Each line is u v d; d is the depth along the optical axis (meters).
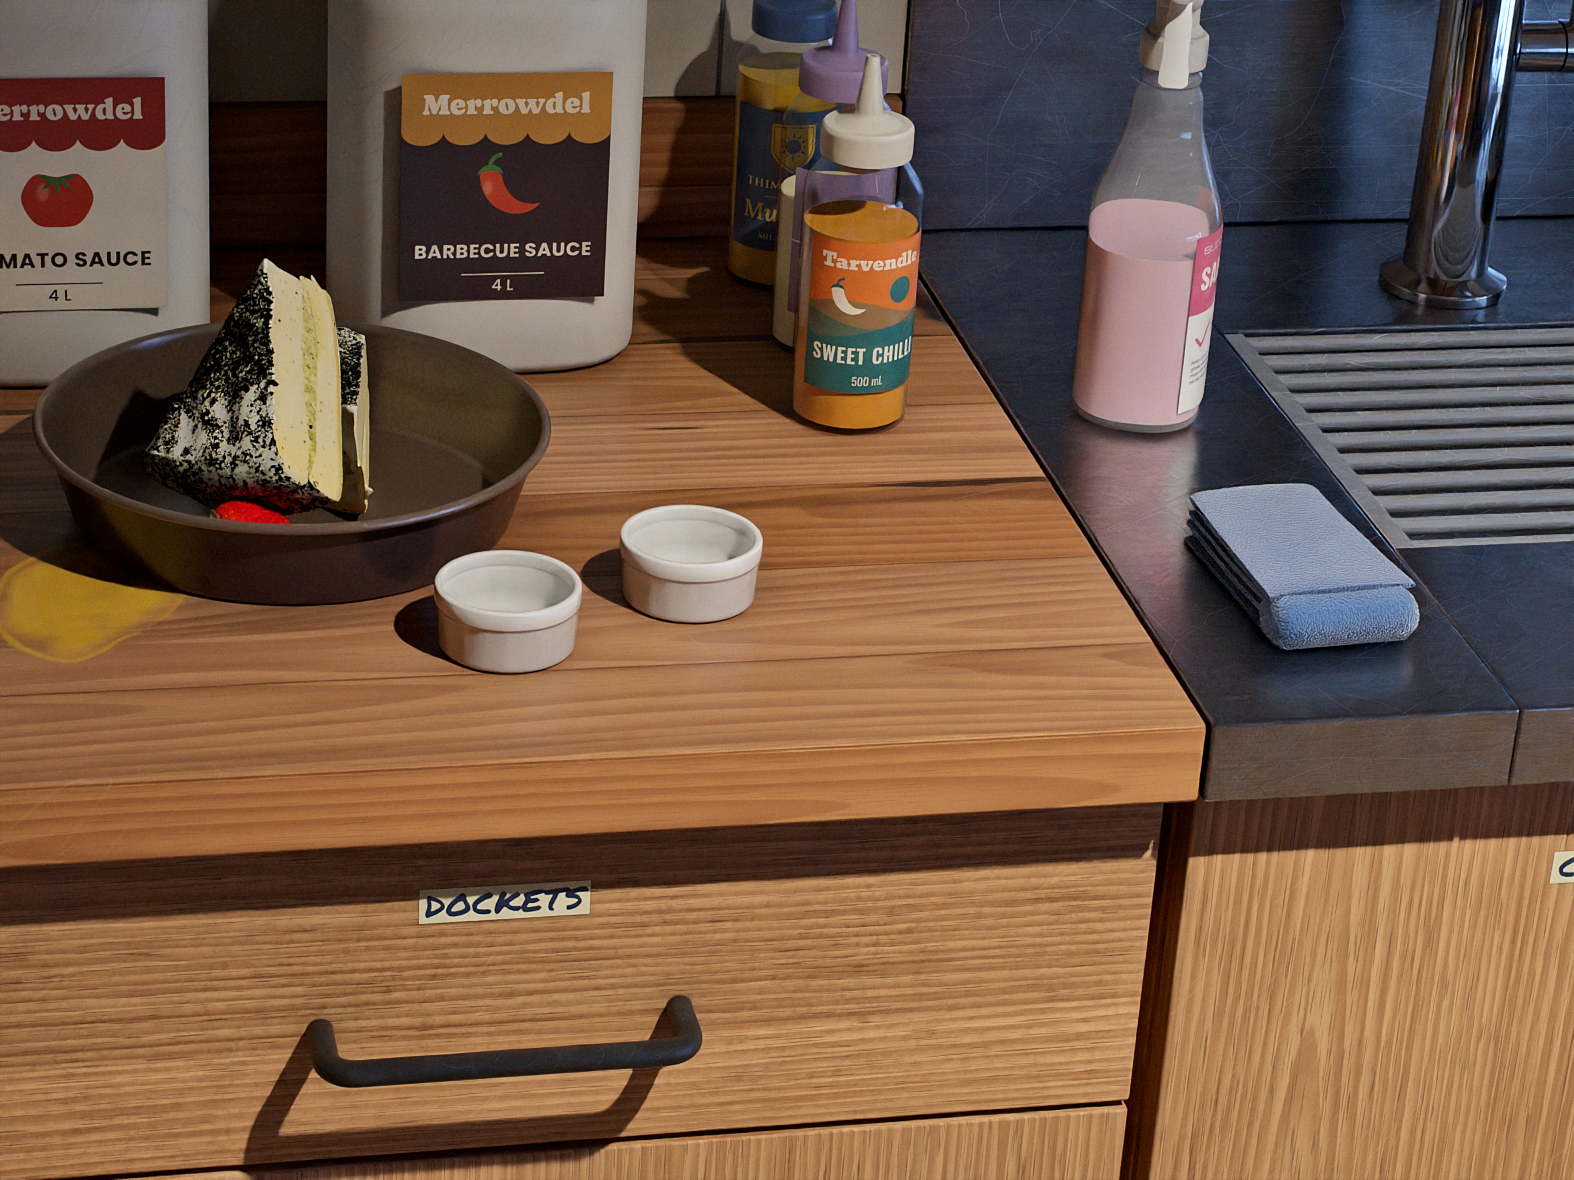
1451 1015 1.818
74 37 1.847
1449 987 1.810
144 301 1.913
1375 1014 1.808
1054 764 1.676
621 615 1.744
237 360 1.752
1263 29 2.189
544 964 1.697
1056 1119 1.796
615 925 1.696
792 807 1.658
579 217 1.943
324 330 1.794
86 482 1.721
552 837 1.669
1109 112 2.192
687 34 2.124
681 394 1.972
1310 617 1.739
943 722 1.671
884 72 1.970
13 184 1.872
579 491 1.860
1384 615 1.749
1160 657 1.740
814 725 1.661
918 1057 1.763
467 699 1.663
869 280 1.897
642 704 1.669
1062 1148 1.804
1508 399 2.049
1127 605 1.785
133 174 1.883
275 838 1.610
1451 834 1.771
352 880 1.657
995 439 1.945
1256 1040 1.800
